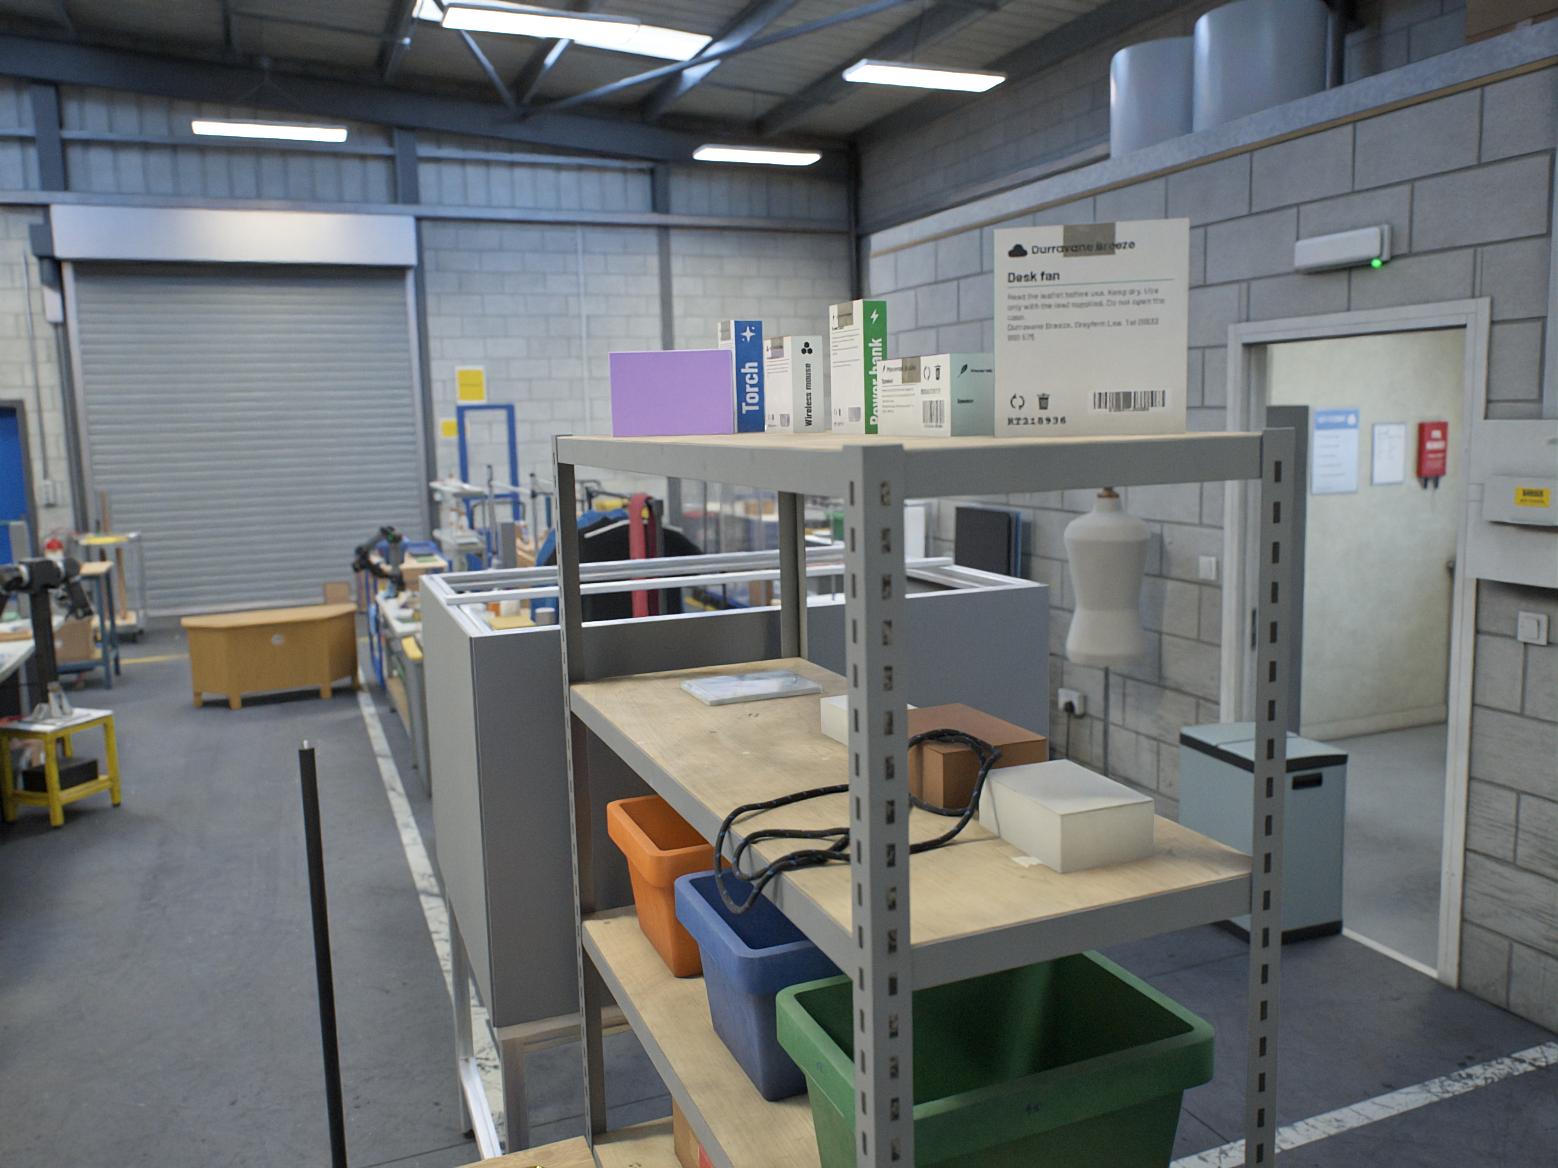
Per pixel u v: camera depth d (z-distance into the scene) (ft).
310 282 40.223
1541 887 11.537
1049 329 3.876
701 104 43.423
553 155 43.548
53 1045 12.081
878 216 45.968
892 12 33.555
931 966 3.478
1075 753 18.323
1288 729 16.540
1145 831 4.038
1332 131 13.114
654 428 6.125
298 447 40.643
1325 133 13.202
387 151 40.930
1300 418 16.014
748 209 46.509
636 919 7.086
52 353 37.834
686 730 5.850
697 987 6.225
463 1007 10.198
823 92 40.087
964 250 20.147
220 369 39.497
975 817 4.499
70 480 38.406
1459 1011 12.001
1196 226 15.145
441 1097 10.964
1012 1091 3.902
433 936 14.393
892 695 3.322
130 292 38.292
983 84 31.181
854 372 5.204
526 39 37.423
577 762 7.080
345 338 40.823
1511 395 11.450
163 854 17.416
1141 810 4.022
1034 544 18.933
